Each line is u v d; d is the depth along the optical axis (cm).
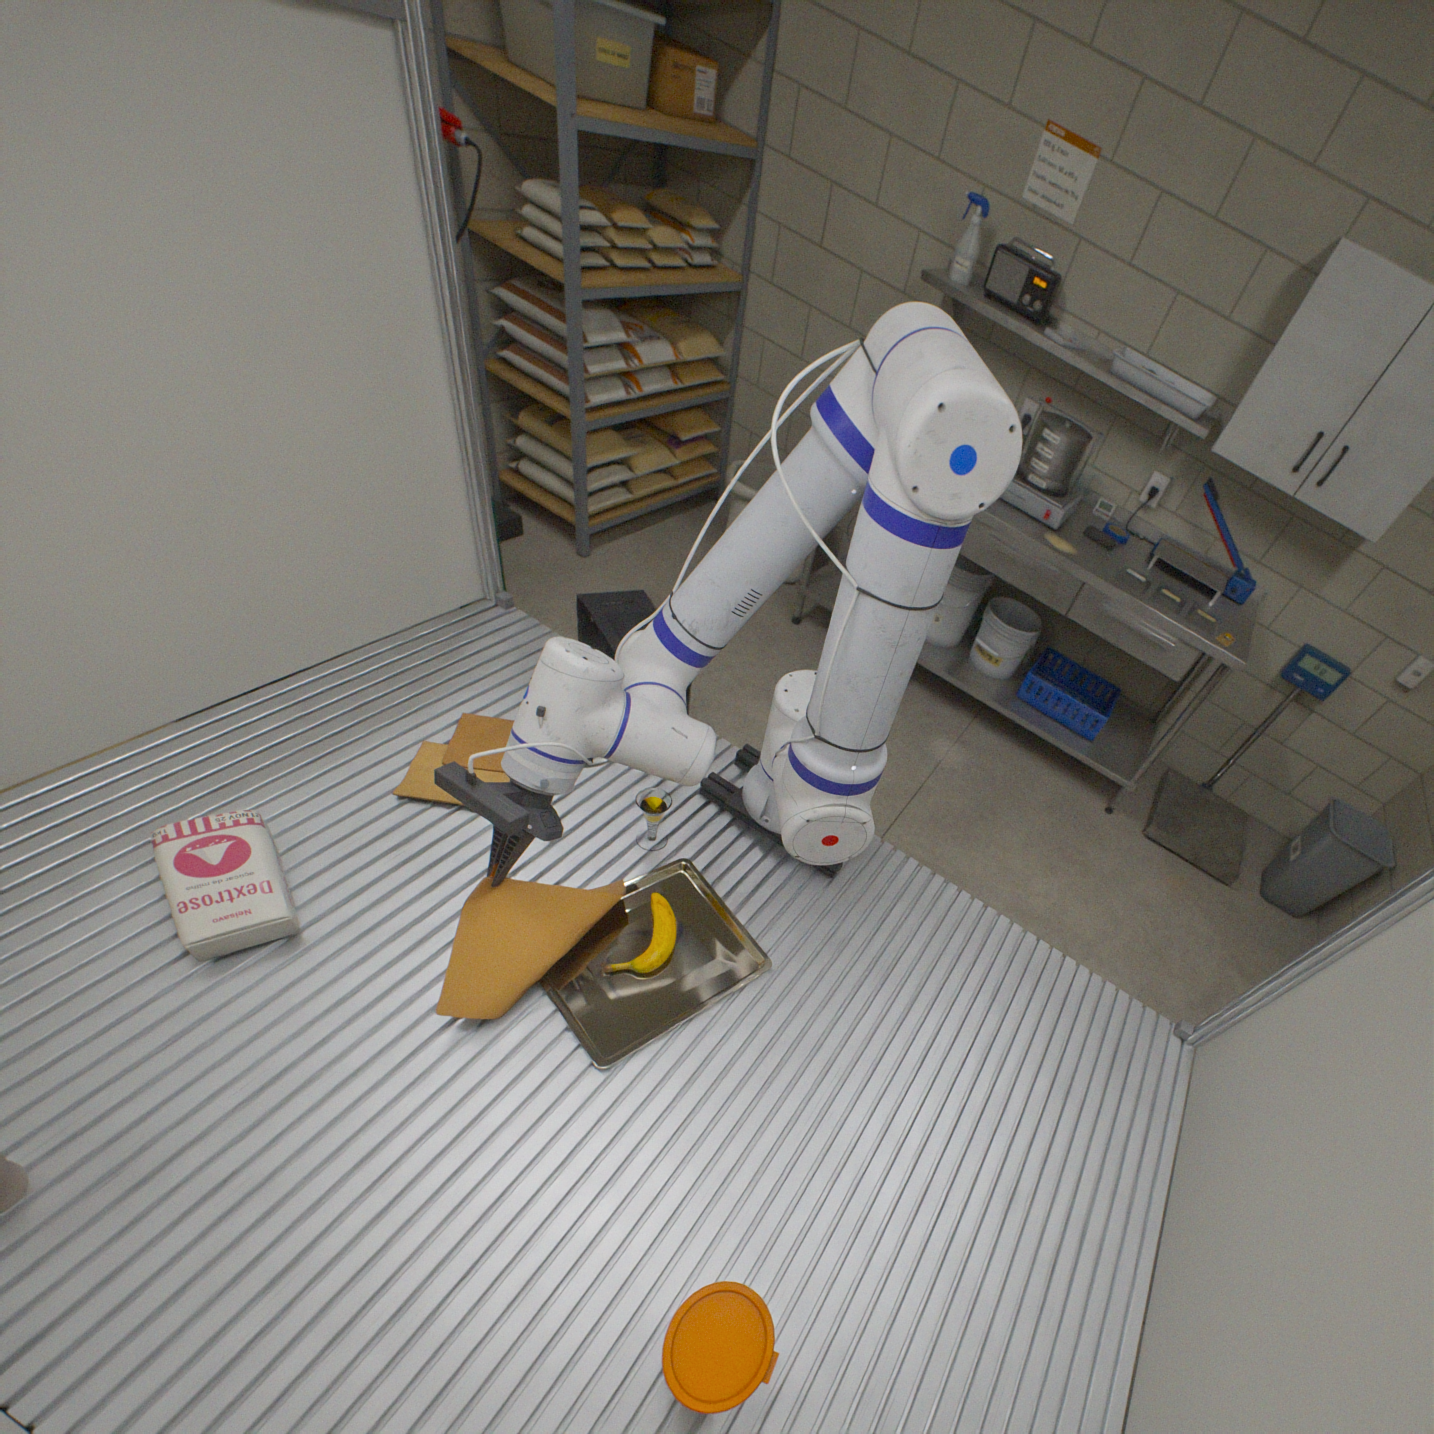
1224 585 265.9
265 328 96.4
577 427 256.1
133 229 80.7
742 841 137.8
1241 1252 96.1
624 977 112.4
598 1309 85.6
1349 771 313.2
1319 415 219.4
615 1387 81.7
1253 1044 124.8
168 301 86.6
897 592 81.6
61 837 97.3
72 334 81.0
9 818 96.5
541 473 286.2
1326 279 200.0
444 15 195.4
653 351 275.1
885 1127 113.3
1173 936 273.3
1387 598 266.6
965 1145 115.9
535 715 87.0
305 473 110.8
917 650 91.2
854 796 108.0
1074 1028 136.9
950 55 225.0
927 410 64.9
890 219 259.0
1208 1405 85.5
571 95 191.8
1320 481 227.2
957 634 306.5
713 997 113.9
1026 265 239.6
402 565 134.0
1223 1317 92.0
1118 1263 111.3
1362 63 191.4
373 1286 79.9
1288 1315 82.3
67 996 86.7
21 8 66.4
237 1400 71.8
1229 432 231.8
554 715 86.9
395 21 90.2
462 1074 96.5
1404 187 202.1
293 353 100.8
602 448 278.3
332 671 130.1
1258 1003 129.4
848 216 263.9
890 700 95.7
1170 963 263.5
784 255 281.2
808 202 266.5
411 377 116.8
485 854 117.7
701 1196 97.1
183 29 75.8
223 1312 74.5
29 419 81.7
